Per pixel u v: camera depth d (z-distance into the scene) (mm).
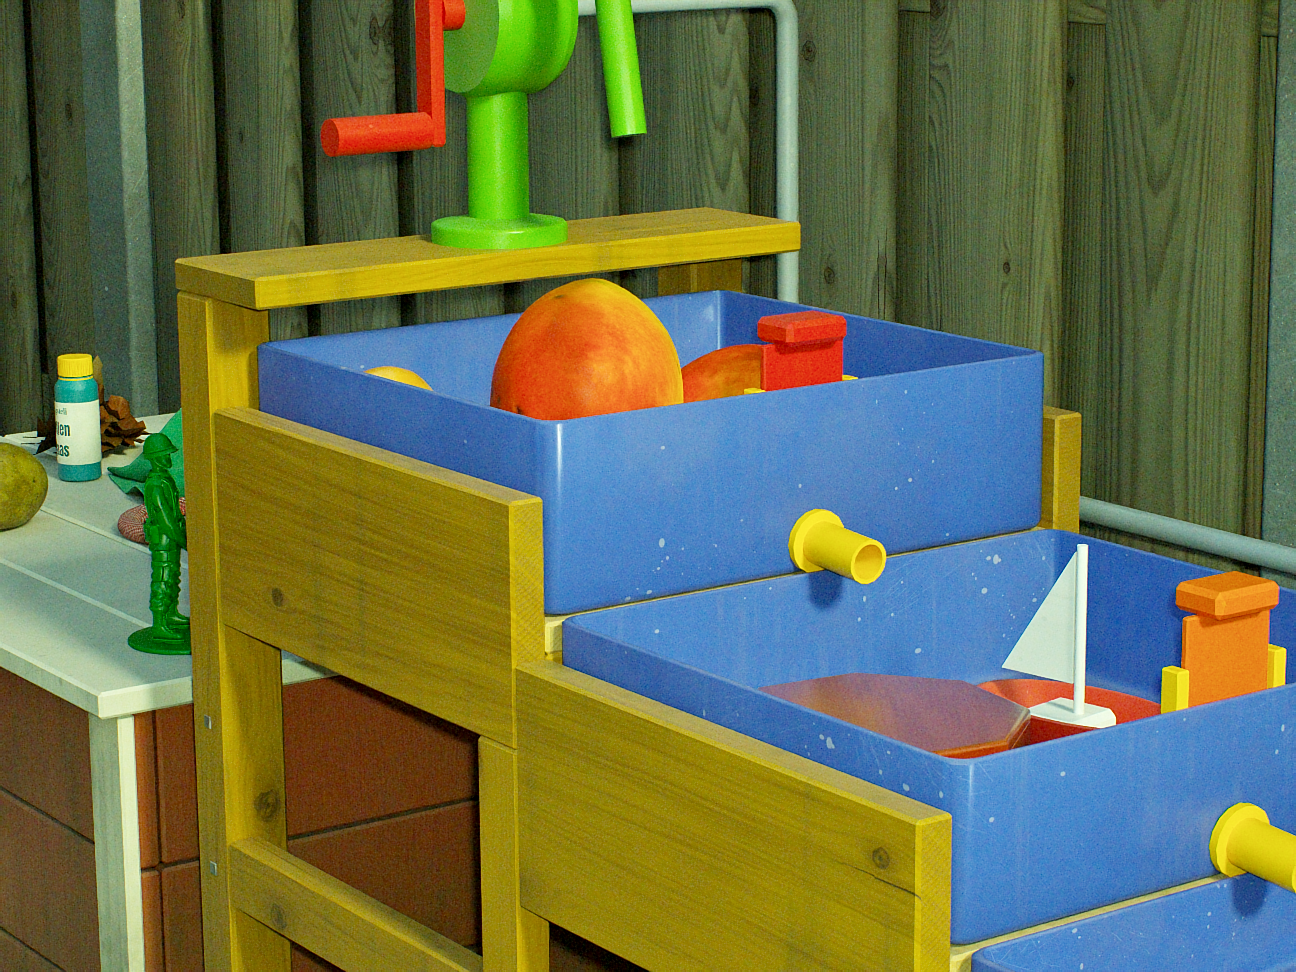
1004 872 1456
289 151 3030
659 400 1772
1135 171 2077
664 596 1753
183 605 2299
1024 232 2174
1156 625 1834
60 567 2420
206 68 3162
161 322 3307
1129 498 2122
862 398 1803
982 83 2190
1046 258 2160
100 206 3333
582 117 2606
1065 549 1891
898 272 2343
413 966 1823
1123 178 2087
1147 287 2081
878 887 1447
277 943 2038
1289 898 1564
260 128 3071
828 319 1774
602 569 1714
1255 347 2051
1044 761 1459
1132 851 1505
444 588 1737
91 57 3304
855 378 1805
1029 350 1895
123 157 3276
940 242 2250
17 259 3594
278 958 2040
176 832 2136
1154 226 2069
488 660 1708
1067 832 1476
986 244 2209
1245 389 2033
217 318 1935
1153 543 2109
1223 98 2002
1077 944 1480
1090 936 1484
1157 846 1514
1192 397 2060
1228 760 1534
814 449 1788
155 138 3263
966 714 1640
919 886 1424
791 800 1494
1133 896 1512
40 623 2249
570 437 1686
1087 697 1738
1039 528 1912
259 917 1981
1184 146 2036
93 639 2204
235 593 1950
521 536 1676
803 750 1523
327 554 1844
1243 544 1842
